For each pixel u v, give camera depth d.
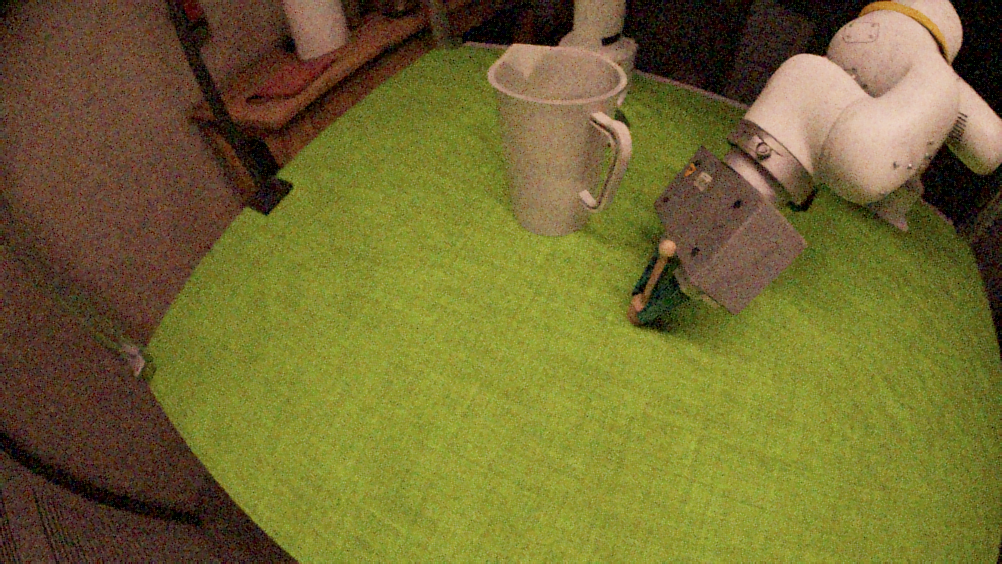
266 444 0.265
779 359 0.325
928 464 0.249
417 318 0.341
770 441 0.283
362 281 0.361
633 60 0.544
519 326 0.339
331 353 0.318
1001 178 0.687
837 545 0.224
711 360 0.325
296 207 0.421
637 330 0.340
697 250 0.238
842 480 0.257
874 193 0.170
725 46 1.813
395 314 0.342
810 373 0.316
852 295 0.368
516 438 0.286
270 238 0.393
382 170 0.454
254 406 0.283
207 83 0.256
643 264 0.380
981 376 0.299
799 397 0.304
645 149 0.485
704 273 0.228
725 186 0.241
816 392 0.305
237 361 0.305
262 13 0.624
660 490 0.265
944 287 0.385
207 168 0.698
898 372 0.313
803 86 0.186
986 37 0.597
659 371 0.319
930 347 0.329
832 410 0.295
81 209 0.328
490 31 1.495
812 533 0.234
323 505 0.245
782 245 0.211
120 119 0.366
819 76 0.177
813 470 0.265
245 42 0.629
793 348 0.331
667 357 0.326
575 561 0.236
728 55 1.720
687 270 0.241
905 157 0.149
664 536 0.245
